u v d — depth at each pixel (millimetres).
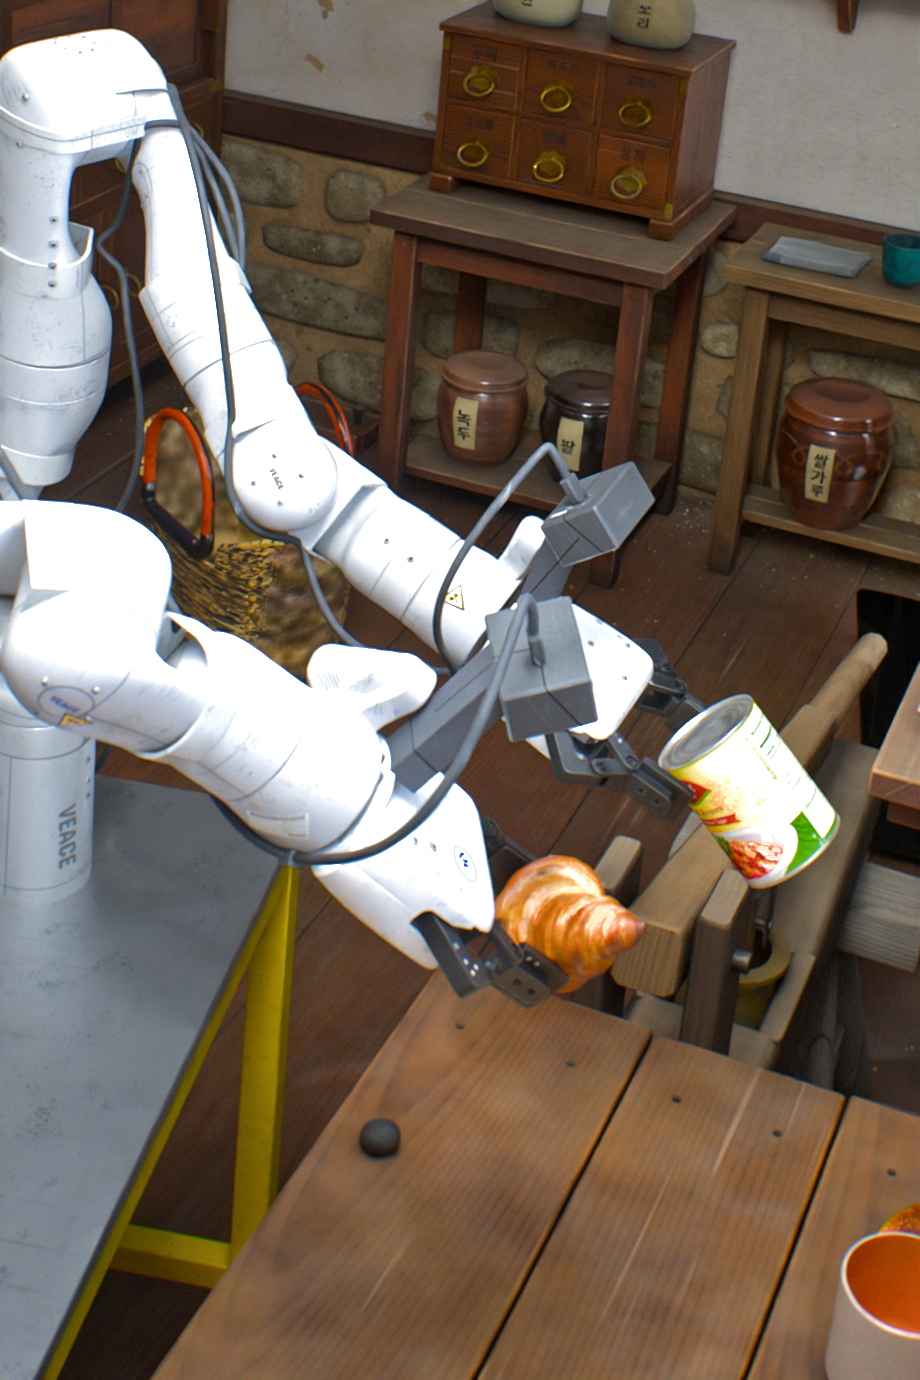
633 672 1442
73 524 1016
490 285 4251
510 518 4075
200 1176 2437
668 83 3664
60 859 1746
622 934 1123
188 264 1462
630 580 3888
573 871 1195
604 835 3138
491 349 4297
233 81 4356
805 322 3751
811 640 3748
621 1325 1314
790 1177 1445
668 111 3679
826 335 4052
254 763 1045
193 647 1063
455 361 3972
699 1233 1390
